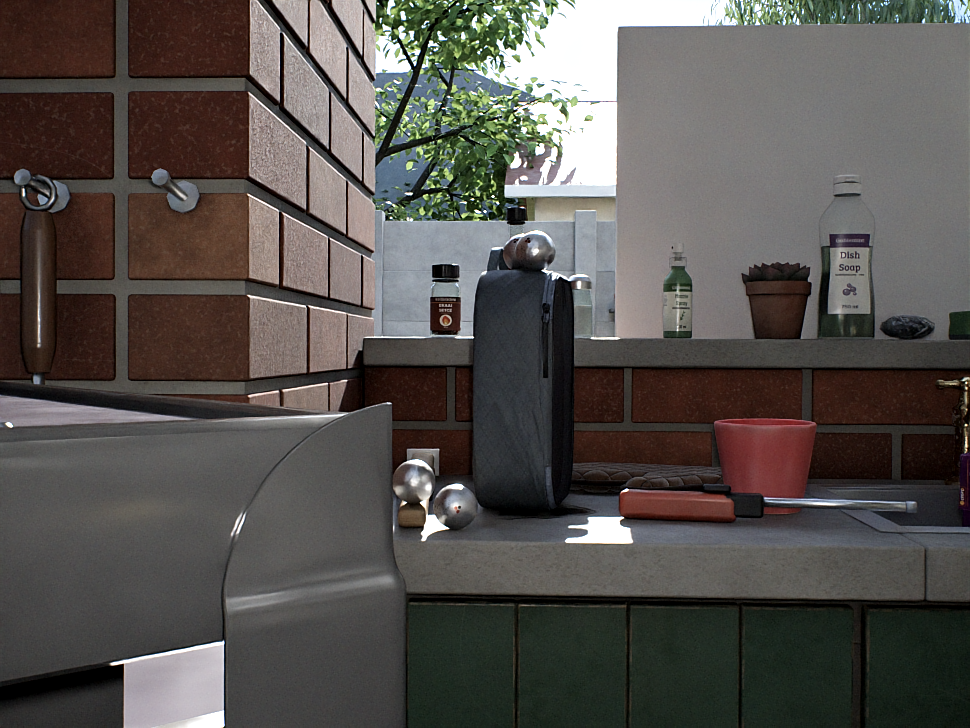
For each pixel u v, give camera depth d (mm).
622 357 1455
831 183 1670
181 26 893
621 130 1684
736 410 1460
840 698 984
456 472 1477
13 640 217
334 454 264
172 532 239
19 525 217
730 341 1449
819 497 1253
